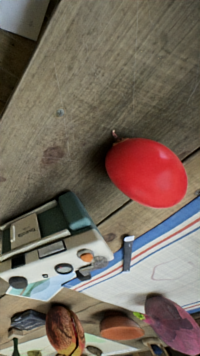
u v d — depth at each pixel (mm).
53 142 153
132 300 314
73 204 160
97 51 115
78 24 108
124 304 325
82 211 149
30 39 703
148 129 141
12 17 659
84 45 113
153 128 140
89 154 157
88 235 135
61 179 175
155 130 141
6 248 188
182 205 183
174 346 249
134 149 119
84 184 177
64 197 175
